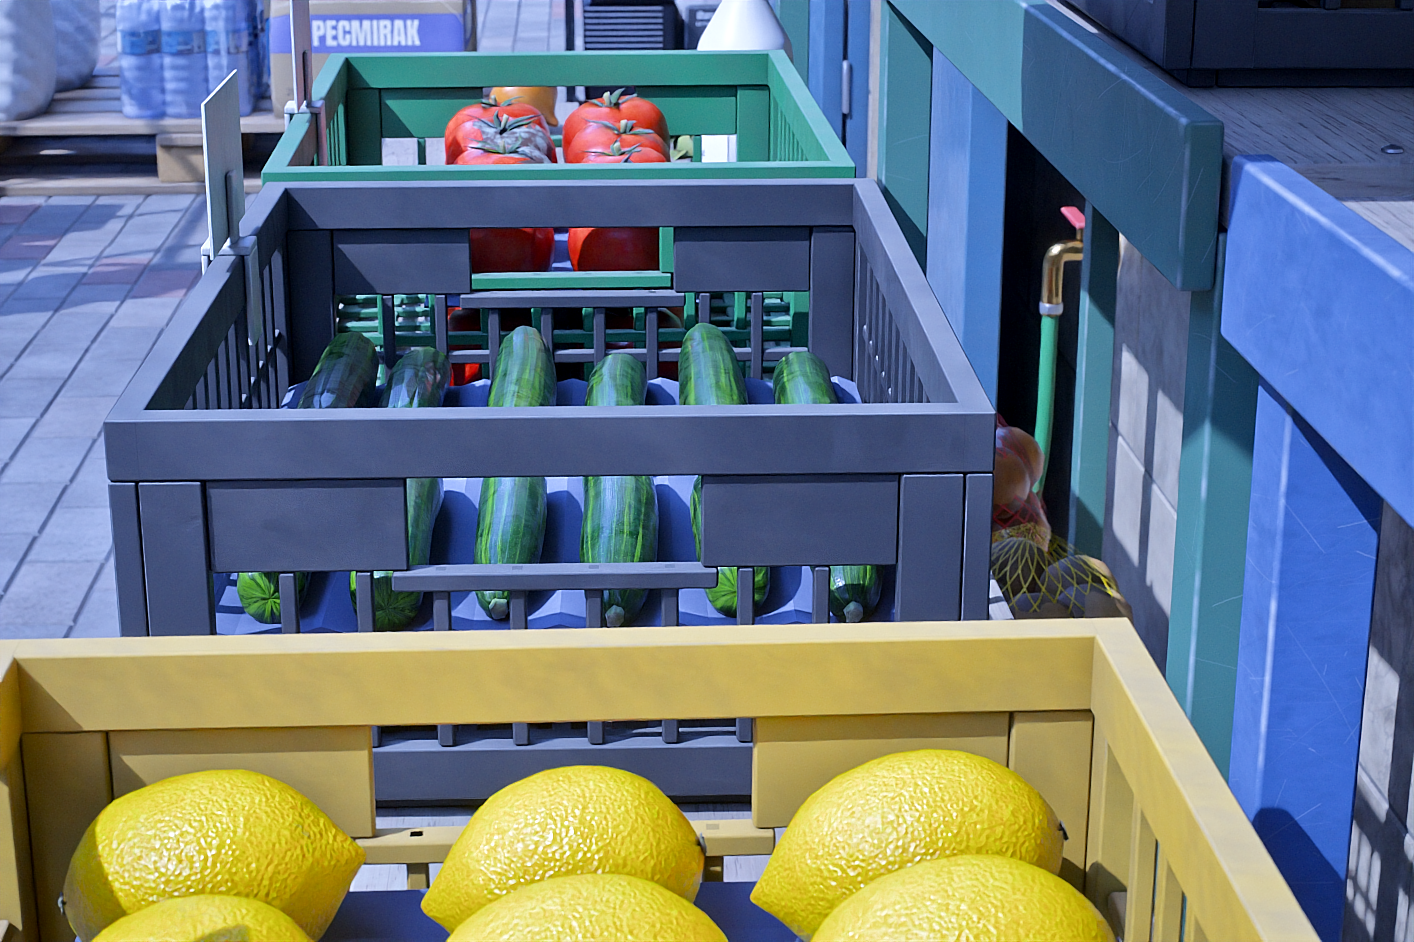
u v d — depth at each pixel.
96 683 0.615
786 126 1.518
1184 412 0.767
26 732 0.619
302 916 0.584
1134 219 0.779
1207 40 0.826
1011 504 2.098
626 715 0.626
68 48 5.236
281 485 0.816
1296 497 0.663
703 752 0.852
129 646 0.617
